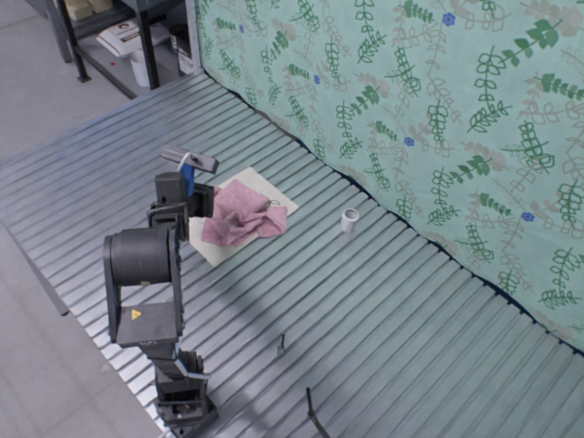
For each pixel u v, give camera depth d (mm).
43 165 1450
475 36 954
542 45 871
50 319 2005
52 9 2799
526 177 1026
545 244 1093
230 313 1184
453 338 1179
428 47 1035
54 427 1752
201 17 1616
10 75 2961
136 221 1340
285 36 1357
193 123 1595
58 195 1383
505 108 987
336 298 1223
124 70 2670
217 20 1544
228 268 1262
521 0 852
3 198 1377
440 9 971
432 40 1020
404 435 1030
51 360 1901
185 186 1105
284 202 1407
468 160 1118
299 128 1546
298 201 1412
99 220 1336
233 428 1022
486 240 1196
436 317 1204
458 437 1033
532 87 923
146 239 598
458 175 1160
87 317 1159
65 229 1316
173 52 2795
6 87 2890
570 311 1118
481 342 1169
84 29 3002
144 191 1407
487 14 914
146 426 1770
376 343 1155
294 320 1181
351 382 1094
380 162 1339
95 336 1142
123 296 1198
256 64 1525
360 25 1142
